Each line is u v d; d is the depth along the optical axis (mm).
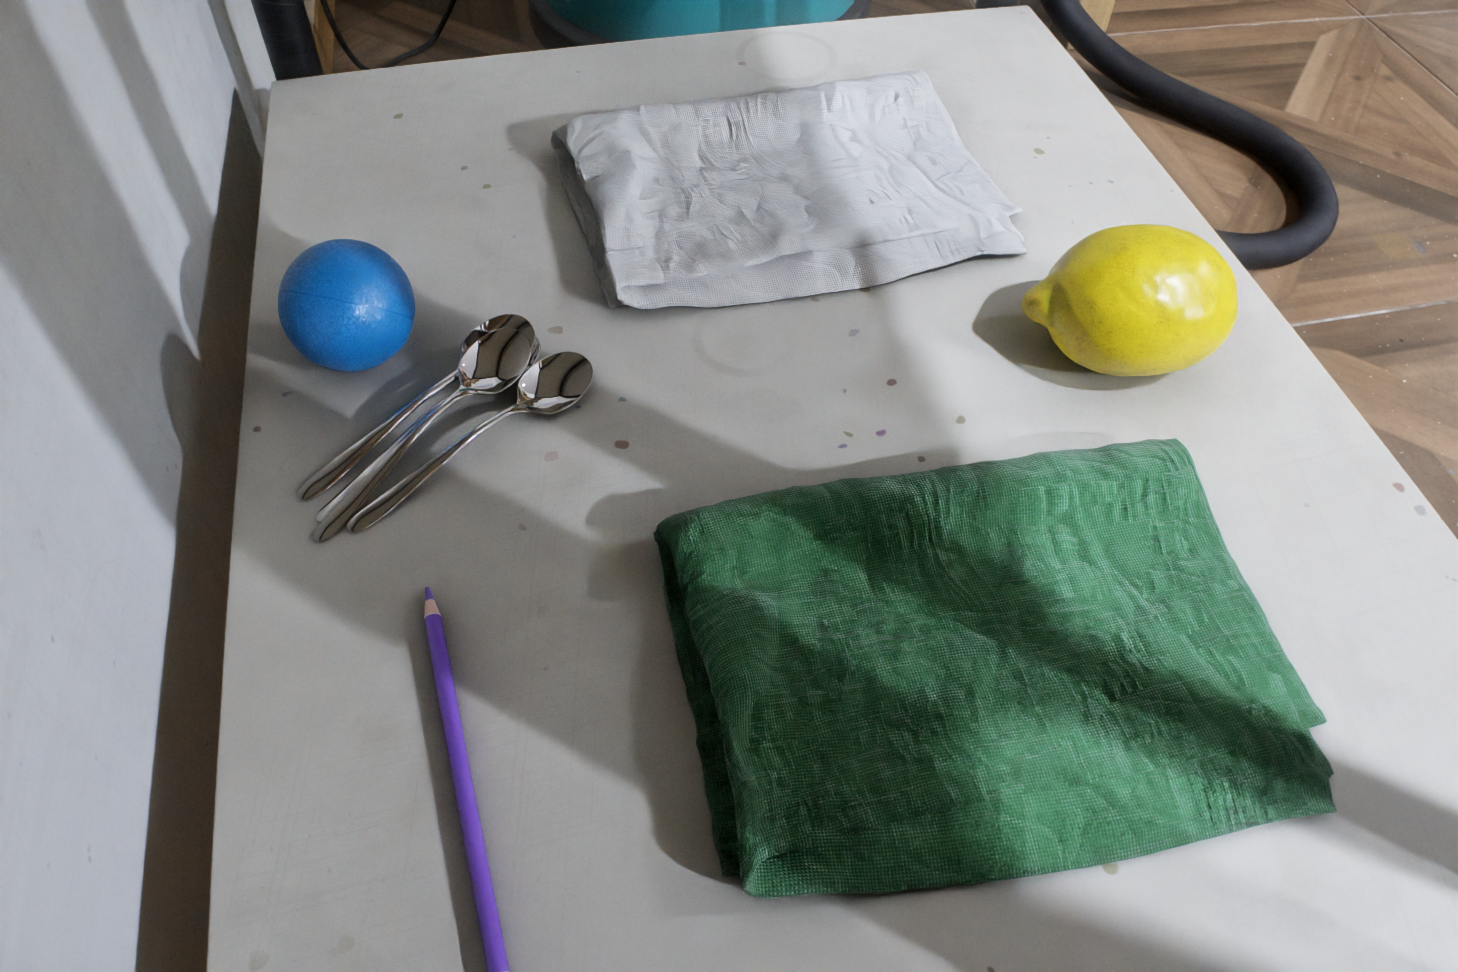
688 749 398
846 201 600
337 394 507
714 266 559
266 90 817
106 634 389
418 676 414
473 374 502
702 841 376
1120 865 372
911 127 646
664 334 538
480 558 450
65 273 402
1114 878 370
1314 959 352
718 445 492
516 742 398
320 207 598
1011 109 676
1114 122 671
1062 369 528
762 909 361
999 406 511
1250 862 373
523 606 435
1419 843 378
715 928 357
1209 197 990
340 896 360
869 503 448
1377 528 470
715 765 392
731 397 511
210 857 451
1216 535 454
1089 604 436
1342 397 521
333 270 471
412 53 1112
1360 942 356
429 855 370
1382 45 1191
